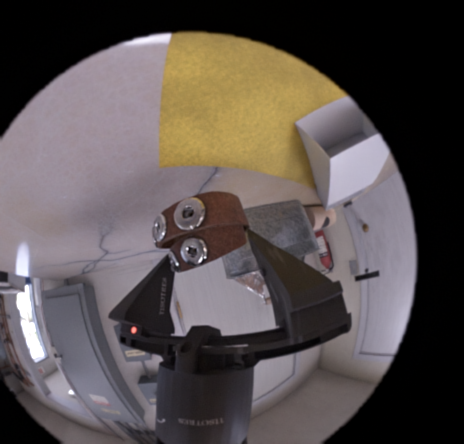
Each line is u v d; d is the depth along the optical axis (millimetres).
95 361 386
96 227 183
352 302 449
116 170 99
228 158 118
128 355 470
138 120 56
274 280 57
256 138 87
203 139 89
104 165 87
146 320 89
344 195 103
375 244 229
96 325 498
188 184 157
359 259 395
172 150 96
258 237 82
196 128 76
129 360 464
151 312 96
